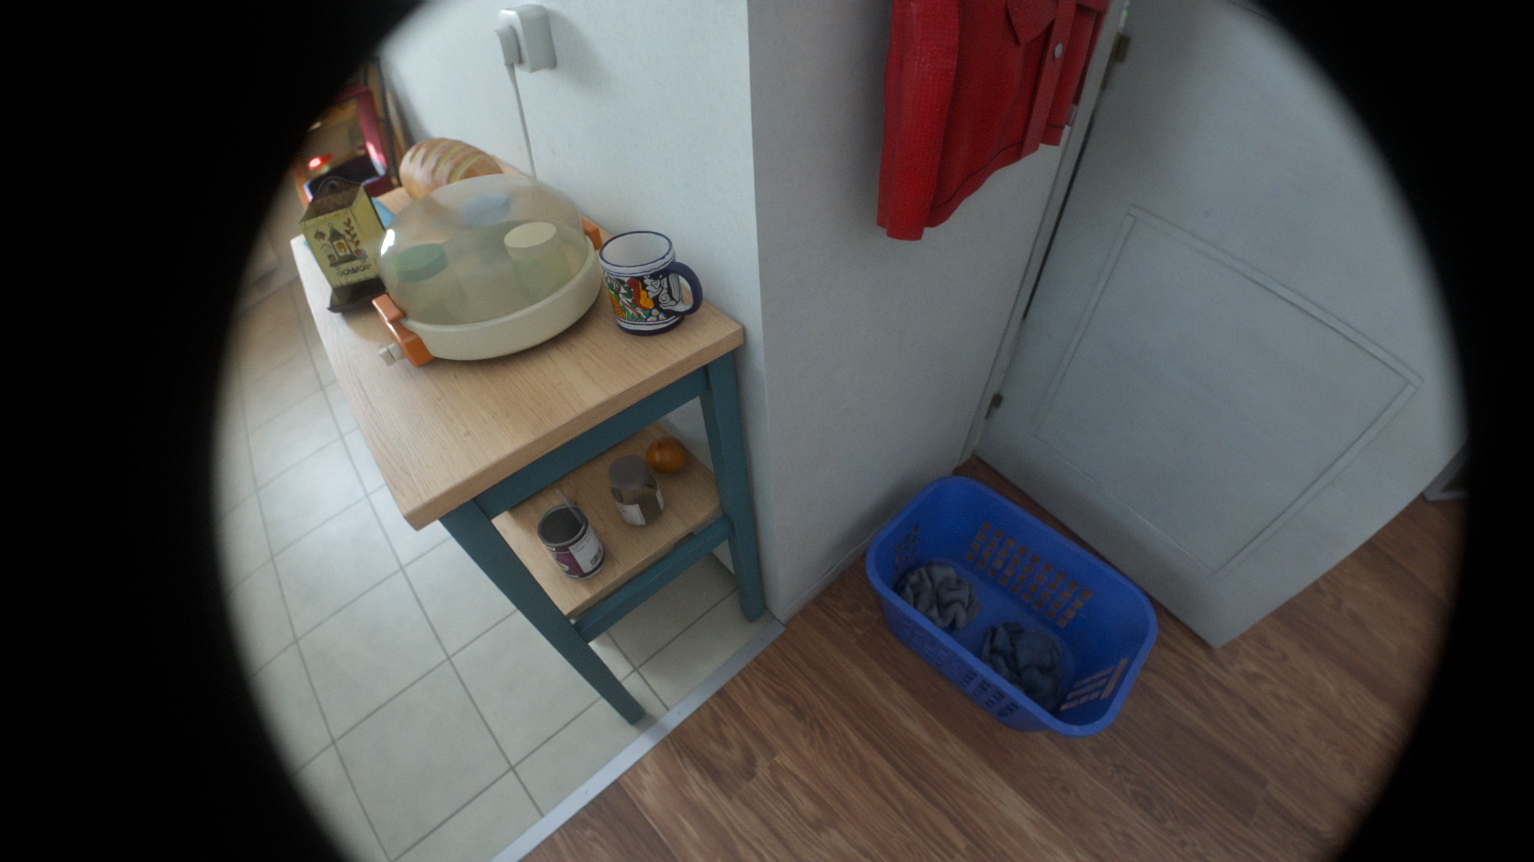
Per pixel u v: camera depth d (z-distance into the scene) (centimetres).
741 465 88.5
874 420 104.0
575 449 62.5
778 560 109.4
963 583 135.7
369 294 68.4
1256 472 104.2
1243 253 87.2
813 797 109.7
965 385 130.5
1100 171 99.5
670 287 61.8
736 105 47.3
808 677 125.4
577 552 82.4
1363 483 87.8
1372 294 73.8
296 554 133.8
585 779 108.4
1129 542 139.6
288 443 158.0
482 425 54.6
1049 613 138.7
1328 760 115.5
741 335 67.7
